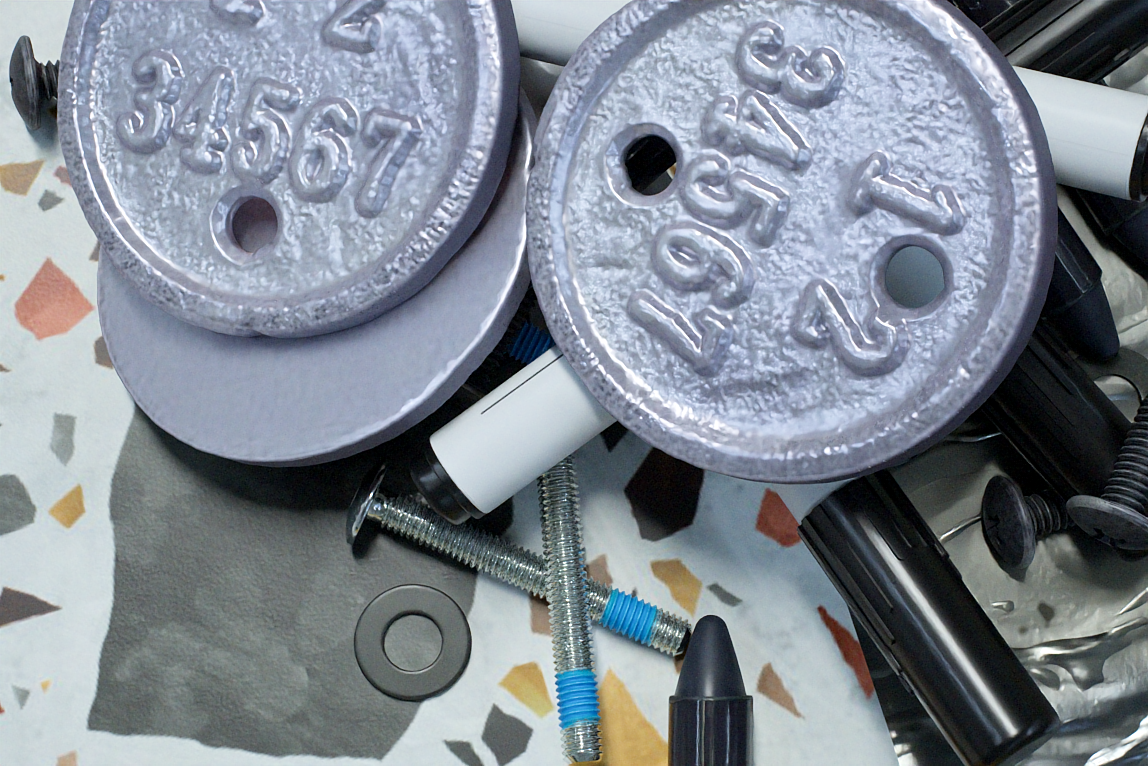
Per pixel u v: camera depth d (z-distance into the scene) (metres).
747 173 0.344
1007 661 0.350
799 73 0.340
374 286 0.358
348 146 0.362
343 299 0.360
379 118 0.359
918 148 0.336
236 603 0.386
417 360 0.358
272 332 0.364
